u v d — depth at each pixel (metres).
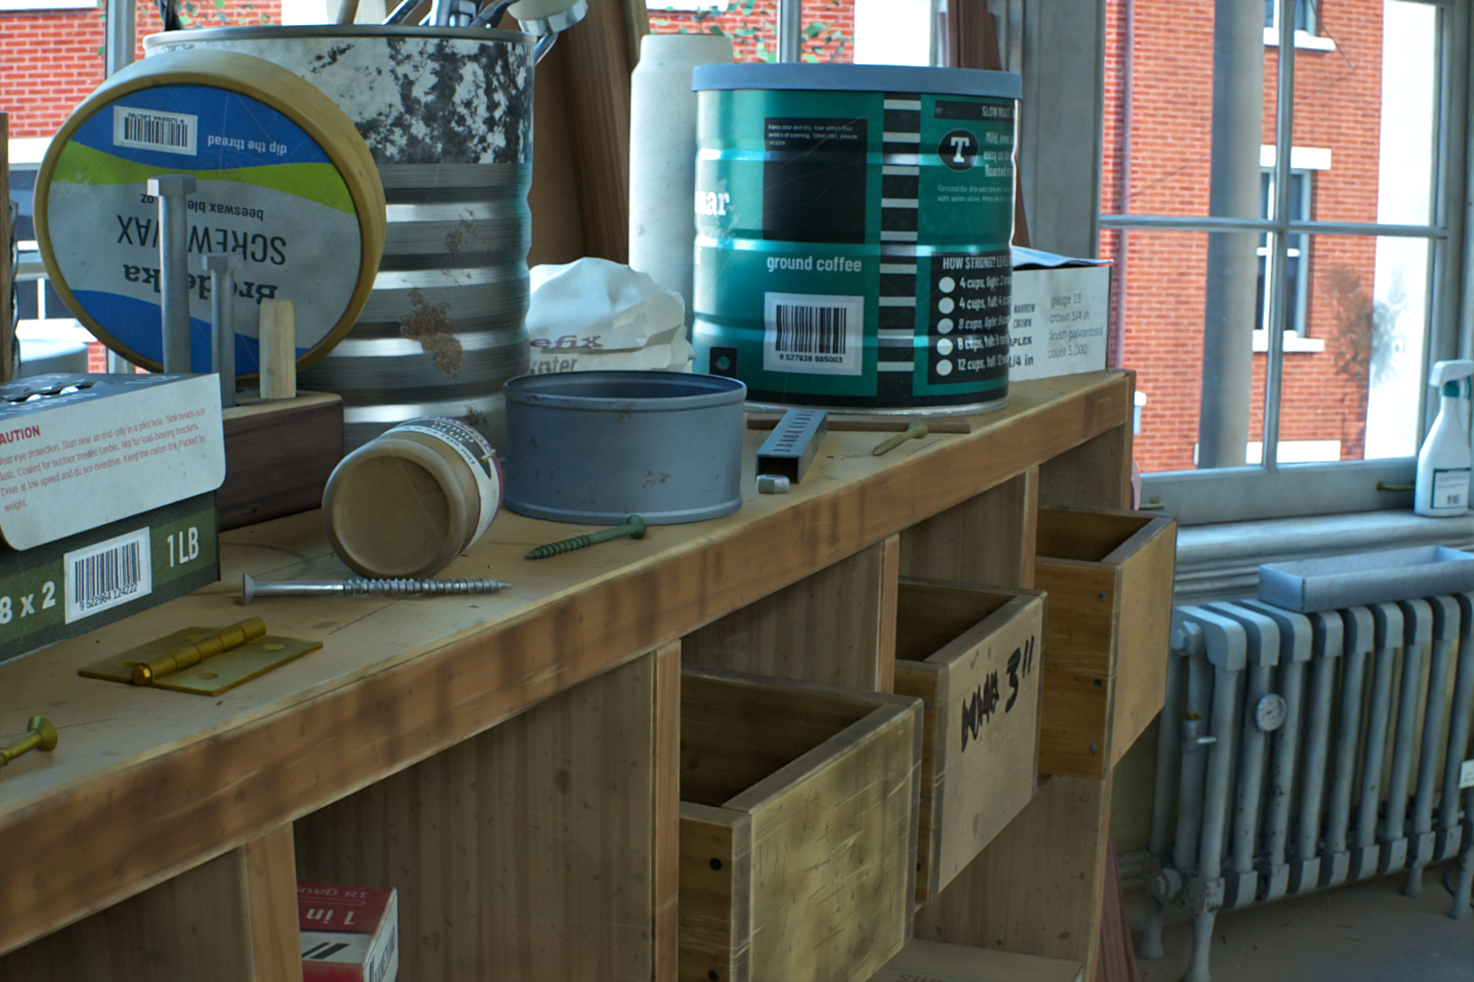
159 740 0.407
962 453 0.870
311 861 0.686
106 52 1.607
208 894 0.440
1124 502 1.160
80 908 0.380
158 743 0.405
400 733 0.485
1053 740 1.018
